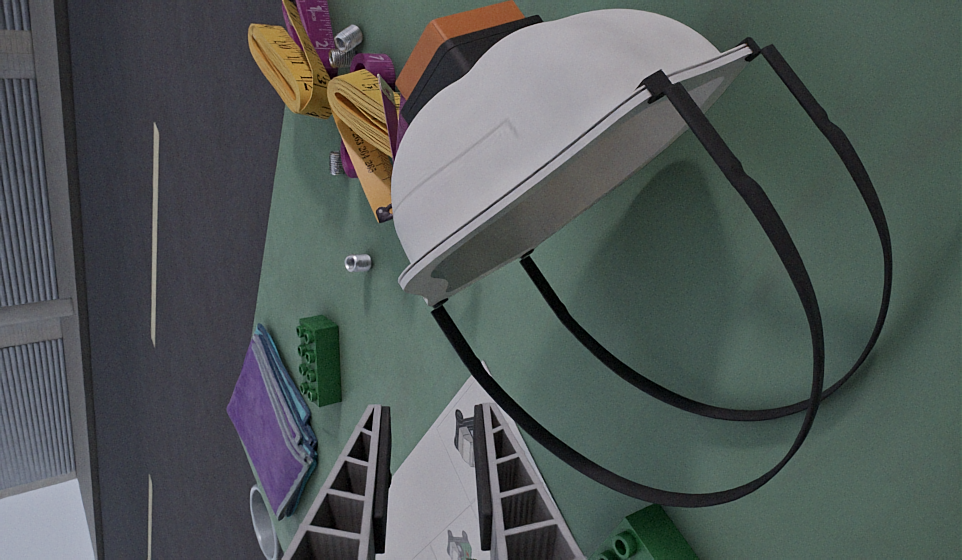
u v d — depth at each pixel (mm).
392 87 423
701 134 157
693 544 281
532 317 346
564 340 329
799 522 241
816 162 218
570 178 274
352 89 391
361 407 535
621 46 177
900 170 198
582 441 328
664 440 286
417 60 222
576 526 341
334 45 483
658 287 277
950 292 192
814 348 162
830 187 215
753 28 229
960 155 186
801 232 225
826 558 234
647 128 251
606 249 298
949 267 192
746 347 248
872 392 214
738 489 200
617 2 274
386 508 151
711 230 253
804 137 220
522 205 282
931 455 202
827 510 231
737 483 259
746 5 230
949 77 185
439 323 265
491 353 380
